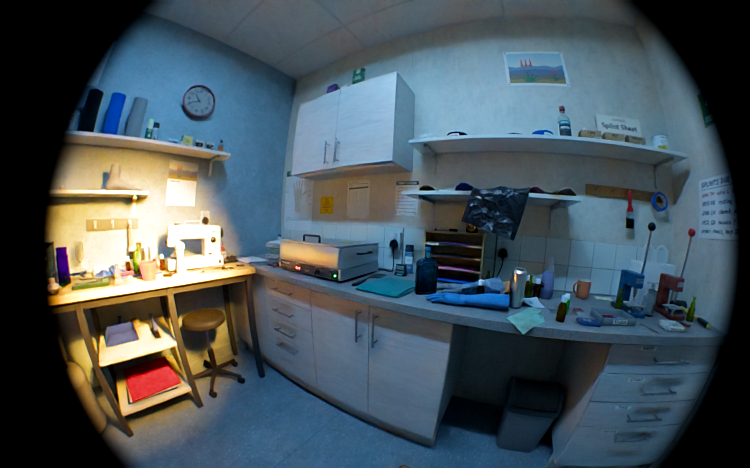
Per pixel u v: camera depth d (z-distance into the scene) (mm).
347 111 1360
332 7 1075
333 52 1622
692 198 548
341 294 1056
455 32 1236
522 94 1111
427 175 1456
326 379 1230
